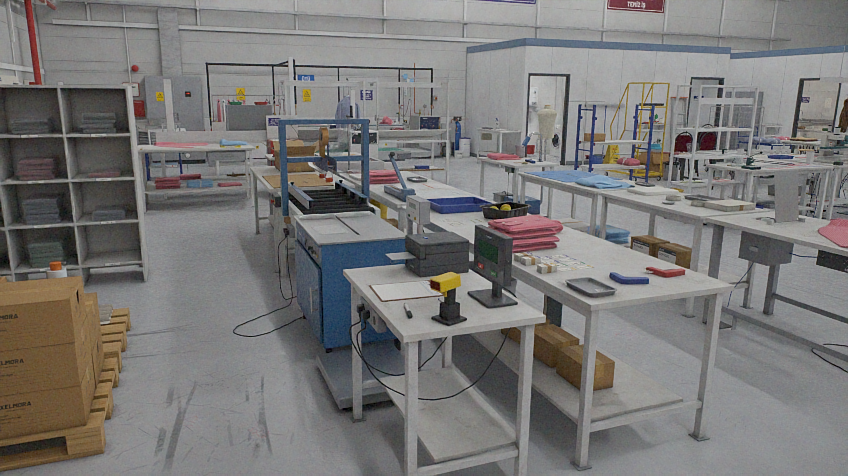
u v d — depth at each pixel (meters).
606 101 14.755
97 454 2.831
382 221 4.256
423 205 3.324
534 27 16.954
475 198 4.816
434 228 4.218
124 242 5.672
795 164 7.926
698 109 7.723
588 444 2.742
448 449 2.511
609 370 3.024
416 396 2.305
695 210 4.660
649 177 12.632
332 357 3.682
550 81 17.589
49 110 5.233
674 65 15.246
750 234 4.350
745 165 7.431
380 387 3.311
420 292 2.660
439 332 2.246
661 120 15.263
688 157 7.968
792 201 4.216
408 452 2.346
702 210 4.663
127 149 5.514
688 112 15.706
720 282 2.857
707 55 15.546
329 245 3.649
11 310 2.594
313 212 4.562
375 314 2.520
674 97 15.309
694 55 15.400
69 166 5.010
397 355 3.719
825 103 19.239
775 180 4.151
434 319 2.342
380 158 9.567
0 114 4.986
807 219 4.353
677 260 5.120
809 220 4.318
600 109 14.743
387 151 9.583
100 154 5.445
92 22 13.199
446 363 3.264
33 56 11.418
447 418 2.751
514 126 14.402
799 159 8.571
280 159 4.817
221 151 8.665
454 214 4.423
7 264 5.199
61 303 2.659
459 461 2.463
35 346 2.658
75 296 2.794
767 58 16.788
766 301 4.729
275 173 6.590
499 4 16.541
